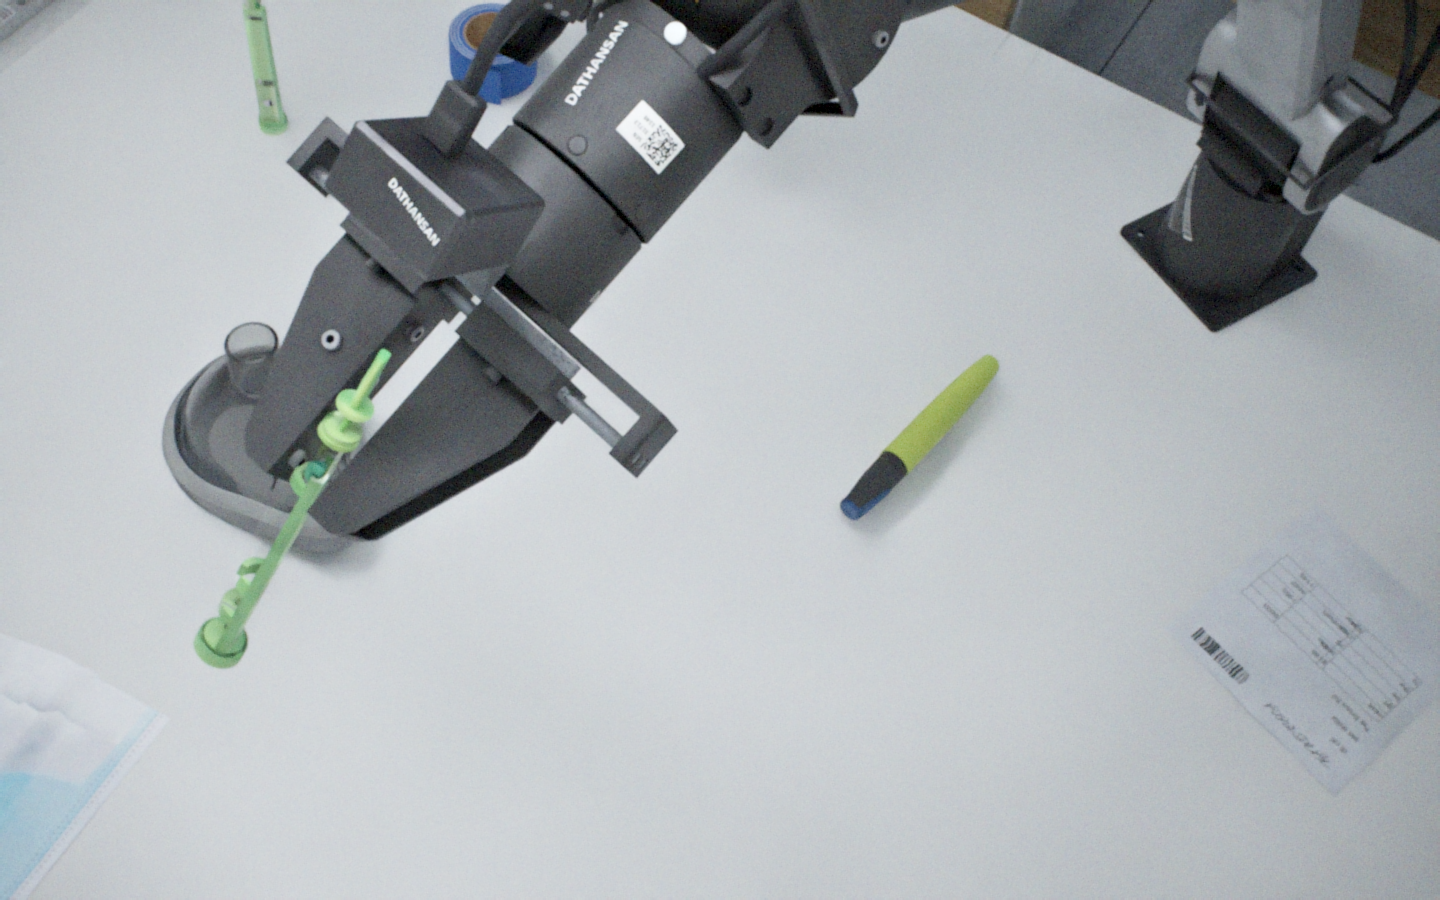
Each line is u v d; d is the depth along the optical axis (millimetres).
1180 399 964
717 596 866
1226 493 931
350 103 1030
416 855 777
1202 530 916
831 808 809
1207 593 894
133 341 919
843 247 1003
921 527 900
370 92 1036
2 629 820
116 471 874
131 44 1040
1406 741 857
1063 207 1037
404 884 770
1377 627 892
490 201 440
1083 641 871
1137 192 1050
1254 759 844
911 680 850
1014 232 1022
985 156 1055
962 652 861
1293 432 958
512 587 858
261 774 792
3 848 761
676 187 511
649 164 501
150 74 1028
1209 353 984
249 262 956
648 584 866
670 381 938
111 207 968
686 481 903
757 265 989
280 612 838
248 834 776
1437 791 843
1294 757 845
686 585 868
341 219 979
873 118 1064
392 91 1038
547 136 498
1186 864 810
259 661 823
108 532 854
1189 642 876
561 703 826
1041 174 1051
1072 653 867
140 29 1047
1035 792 823
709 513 893
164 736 798
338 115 1023
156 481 873
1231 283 988
